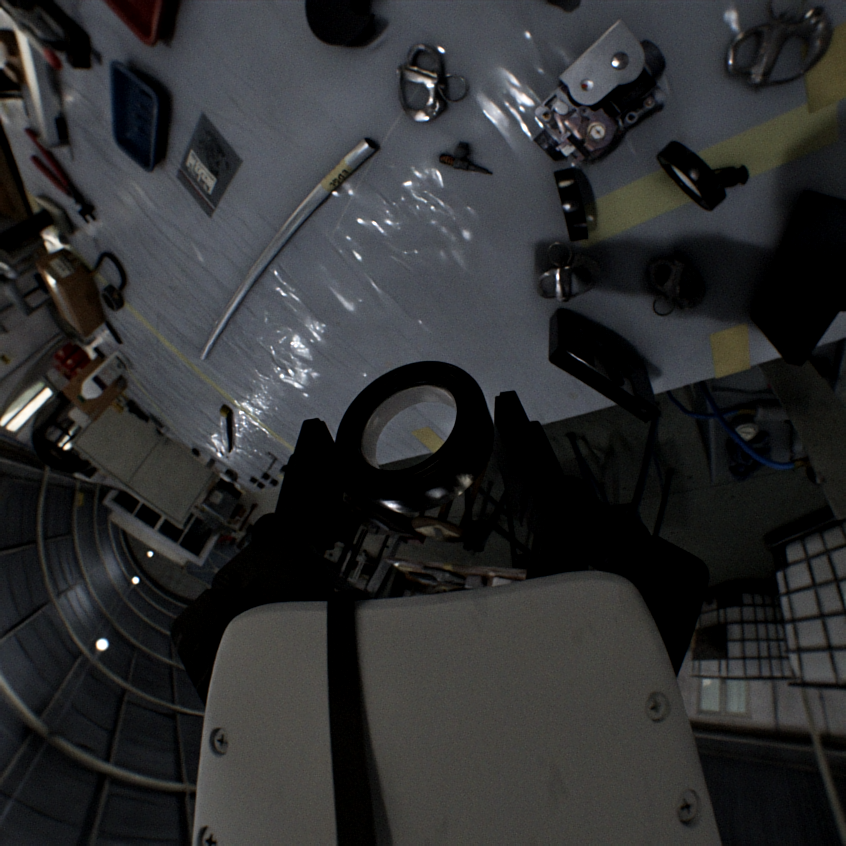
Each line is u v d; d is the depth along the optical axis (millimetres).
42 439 2347
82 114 183
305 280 370
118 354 759
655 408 265
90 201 305
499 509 1535
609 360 268
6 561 1999
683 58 97
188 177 263
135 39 124
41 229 313
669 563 64
